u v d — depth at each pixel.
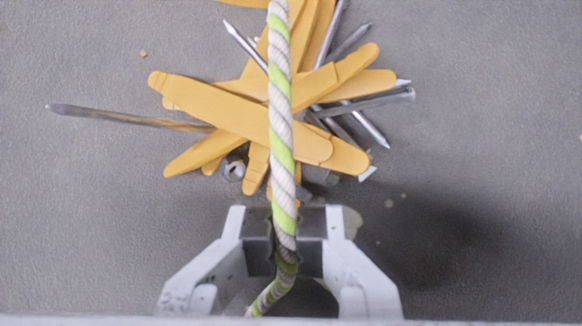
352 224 0.194
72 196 0.201
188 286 0.090
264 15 0.205
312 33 0.188
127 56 0.206
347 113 0.199
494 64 0.199
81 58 0.207
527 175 0.194
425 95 0.199
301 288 0.193
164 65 0.205
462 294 0.191
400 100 0.192
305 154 0.139
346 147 0.134
